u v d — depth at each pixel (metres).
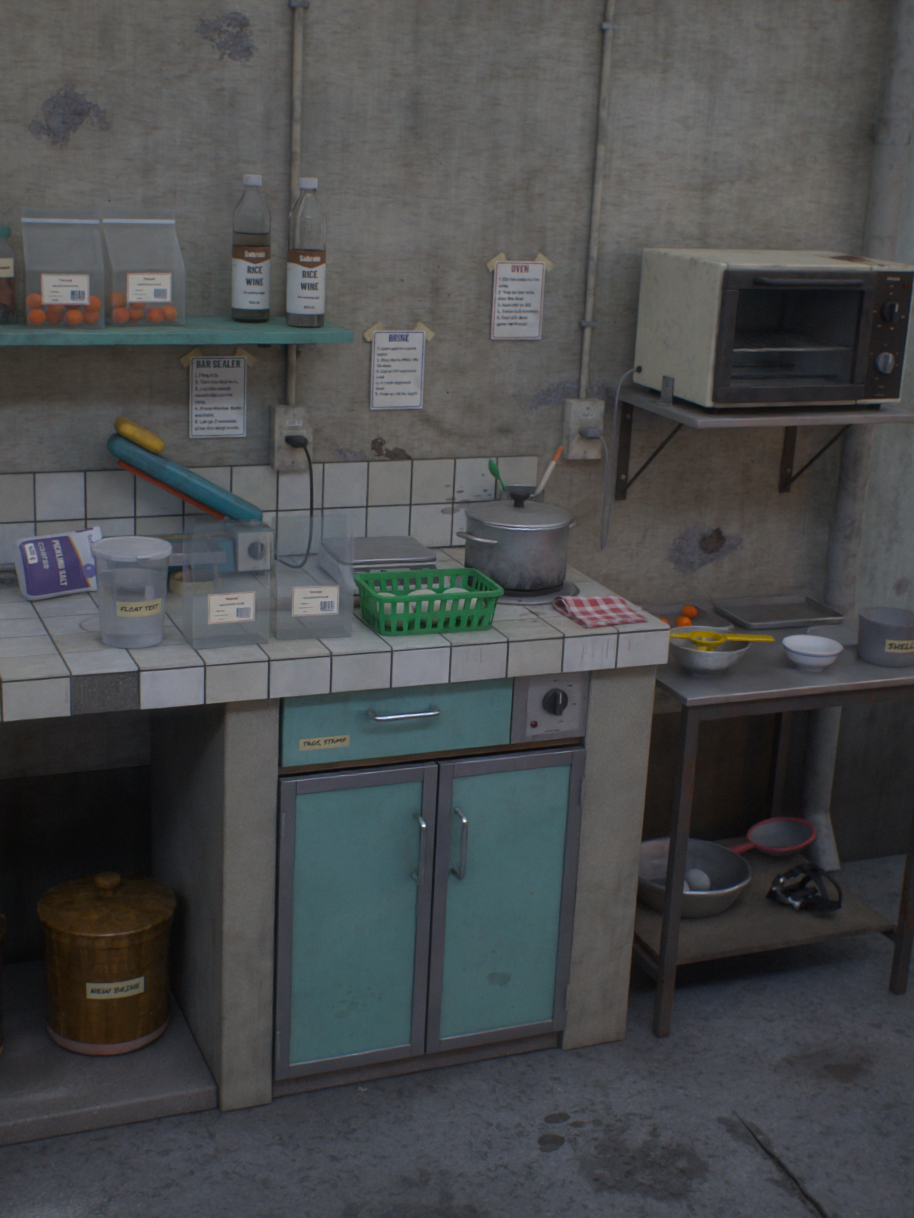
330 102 3.001
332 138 3.021
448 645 2.738
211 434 3.084
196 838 2.902
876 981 3.417
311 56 2.966
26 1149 2.742
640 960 3.218
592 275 3.269
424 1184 2.705
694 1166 2.786
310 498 3.044
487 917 2.955
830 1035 3.206
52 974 2.918
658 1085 3.013
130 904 2.924
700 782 3.732
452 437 3.273
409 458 3.251
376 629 2.771
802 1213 2.680
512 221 3.195
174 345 3.018
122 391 3.006
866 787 3.917
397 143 3.068
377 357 3.163
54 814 3.181
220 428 3.087
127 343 2.775
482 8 3.057
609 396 3.377
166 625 2.754
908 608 3.816
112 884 2.929
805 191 3.415
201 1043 2.968
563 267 3.261
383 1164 2.750
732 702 3.013
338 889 2.825
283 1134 2.816
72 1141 2.769
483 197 3.159
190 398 3.050
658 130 3.255
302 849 2.778
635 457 3.439
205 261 2.997
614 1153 2.810
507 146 3.149
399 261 3.132
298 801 2.751
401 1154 2.779
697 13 3.218
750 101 3.312
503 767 2.875
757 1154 2.827
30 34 2.783
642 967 3.212
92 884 2.988
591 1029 3.114
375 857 2.835
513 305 3.238
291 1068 2.884
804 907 3.389
